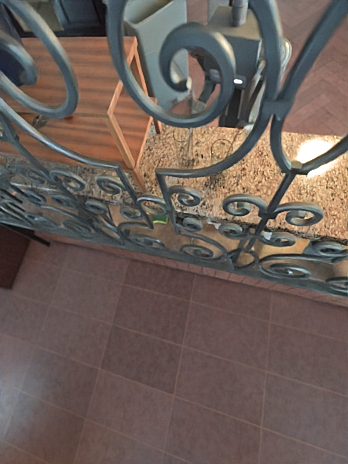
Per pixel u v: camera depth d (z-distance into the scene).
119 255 1.961
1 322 1.935
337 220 0.669
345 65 2.227
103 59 0.548
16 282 2.035
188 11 2.885
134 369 1.655
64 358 1.758
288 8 2.613
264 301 1.663
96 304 1.855
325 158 0.359
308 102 2.157
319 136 0.766
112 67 0.533
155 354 1.665
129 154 0.632
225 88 0.294
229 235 0.766
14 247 1.988
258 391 1.495
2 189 0.945
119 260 1.946
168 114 0.365
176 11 1.616
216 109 0.327
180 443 1.471
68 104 0.391
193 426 1.490
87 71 0.543
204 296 1.741
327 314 1.573
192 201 0.615
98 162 0.548
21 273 2.056
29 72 0.350
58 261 2.036
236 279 1.654
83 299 1.886
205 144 0.829
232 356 1.583
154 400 1.572
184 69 2.014
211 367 1.581
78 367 1.720
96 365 1.705
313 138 0.768
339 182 0.704
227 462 1.404
